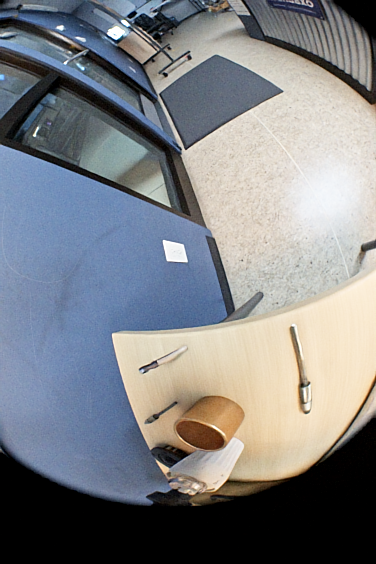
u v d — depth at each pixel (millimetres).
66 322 229
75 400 154
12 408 63
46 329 196
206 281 669
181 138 1253
